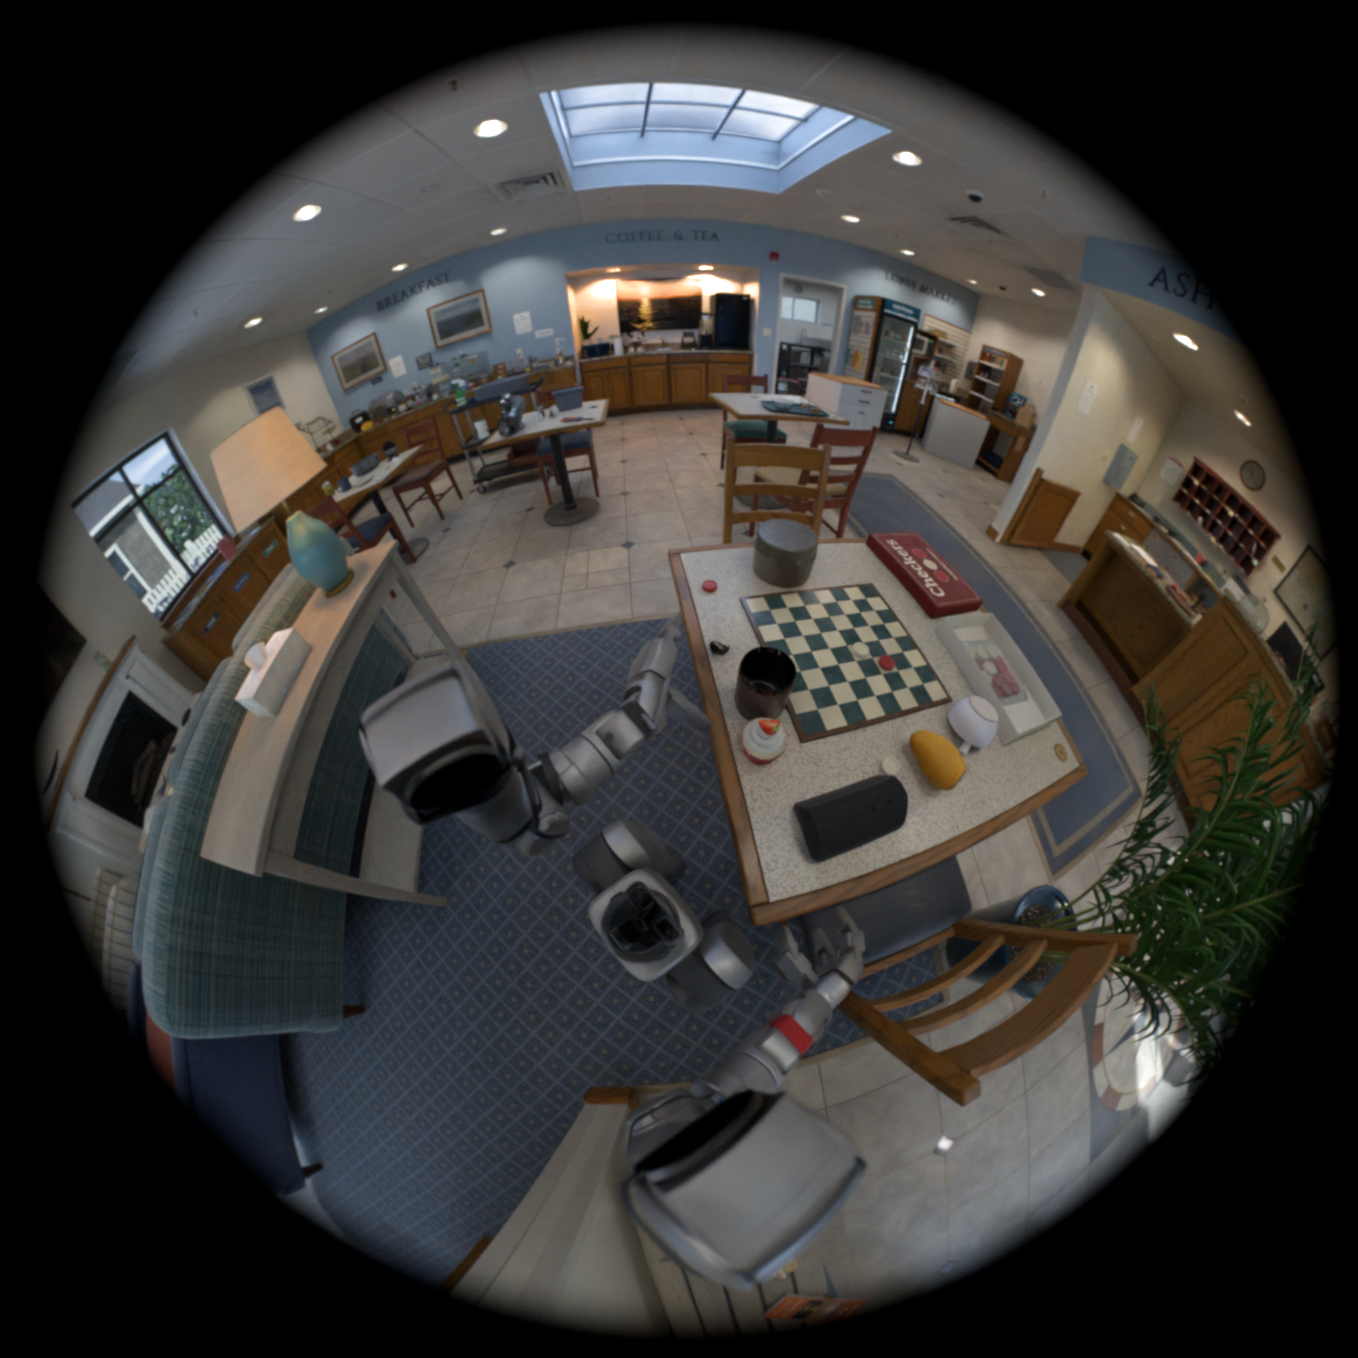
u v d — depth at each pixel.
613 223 2.023
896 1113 0.508
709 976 0.373
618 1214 0.221
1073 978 0.212
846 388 2.925
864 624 0.678
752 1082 0.190
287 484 0.479
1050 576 2.125
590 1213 0.174
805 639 0.655
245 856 0.338
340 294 1.401
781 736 0.489
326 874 0.526
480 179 0.691
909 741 0.499
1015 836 1.027
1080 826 0.982
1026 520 2.088
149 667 0.801
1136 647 1.338
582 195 1.289
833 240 2.215
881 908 0.586
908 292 2.668
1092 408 1.184
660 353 3.584
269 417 0.368
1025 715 0.537
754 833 0.459
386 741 0.134
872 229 1.636
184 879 0.240
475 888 1.021
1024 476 1.844
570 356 3.319
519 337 3.013
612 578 1.957
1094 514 2.034
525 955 0.900
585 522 2.362
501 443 1.646
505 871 1.066
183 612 1.172
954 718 0.514
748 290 3.130
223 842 0.339
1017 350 2.408
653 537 2.200
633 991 0.850
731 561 0.809
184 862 0.257
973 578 2.006
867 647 0.629
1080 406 1.207
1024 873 0.932
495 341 2.966
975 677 0.569
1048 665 1.543
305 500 2.304
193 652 1.238
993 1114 0.386
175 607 1.121
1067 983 0.213
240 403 1.290
